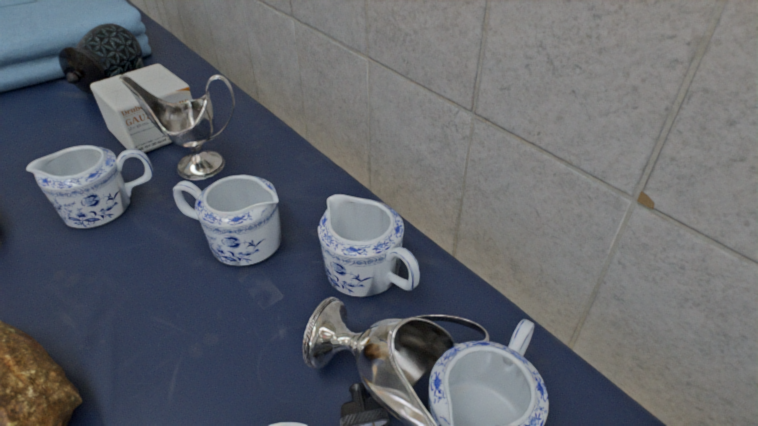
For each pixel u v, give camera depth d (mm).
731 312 421
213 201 538
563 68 452
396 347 427
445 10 537
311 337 395
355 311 477
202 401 409
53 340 455
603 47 413
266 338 455
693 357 470
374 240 453
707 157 384
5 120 760
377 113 729
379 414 384
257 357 440
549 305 604
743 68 340
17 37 800
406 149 708
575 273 547
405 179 744
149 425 394
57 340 455
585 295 549
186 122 646
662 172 418
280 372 428
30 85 848
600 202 481
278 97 991
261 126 741
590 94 441
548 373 427
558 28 439
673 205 423
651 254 460
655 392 527
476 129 576
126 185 592
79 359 439
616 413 399
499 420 390
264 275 513
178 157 680
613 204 470
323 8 726
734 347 432
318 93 849
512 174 560
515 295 649
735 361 437
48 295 494
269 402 408
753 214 375
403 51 622
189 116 648
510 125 532
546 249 567
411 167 717
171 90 667
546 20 445
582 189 492
